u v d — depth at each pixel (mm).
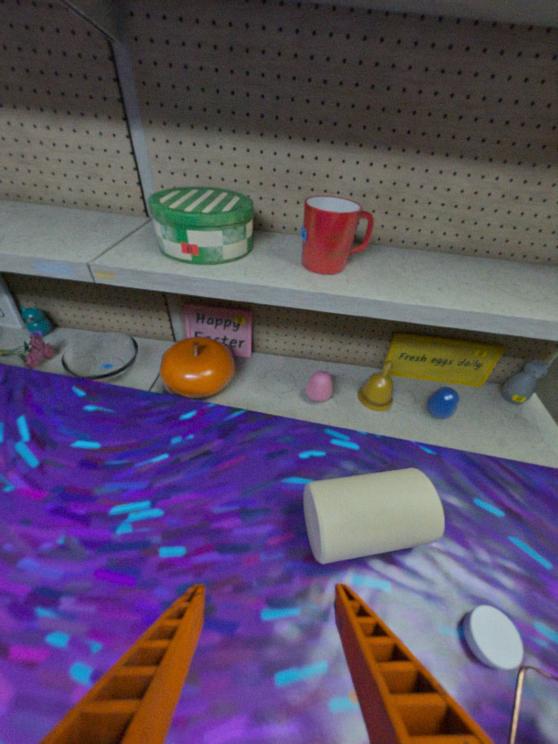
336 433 419
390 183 570
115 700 63
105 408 419
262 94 504
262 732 220
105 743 60
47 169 616
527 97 474
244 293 485
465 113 494
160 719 68
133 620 259
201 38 468
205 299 784
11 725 213
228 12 447
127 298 807
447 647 263
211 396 745
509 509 358
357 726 226
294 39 459
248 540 312
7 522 306
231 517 327
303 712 229
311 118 519
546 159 522
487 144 517
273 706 230
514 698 243
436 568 307
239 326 809
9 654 239
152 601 270
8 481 336
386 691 66
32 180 633
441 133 514
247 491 349
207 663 244
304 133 533
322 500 275
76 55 496
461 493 368
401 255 610
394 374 848
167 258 515
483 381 833
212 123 537
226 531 316
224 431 407
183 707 226
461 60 455
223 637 256
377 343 819
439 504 282
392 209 599
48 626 252
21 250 494
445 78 469
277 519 329
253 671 242
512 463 406
